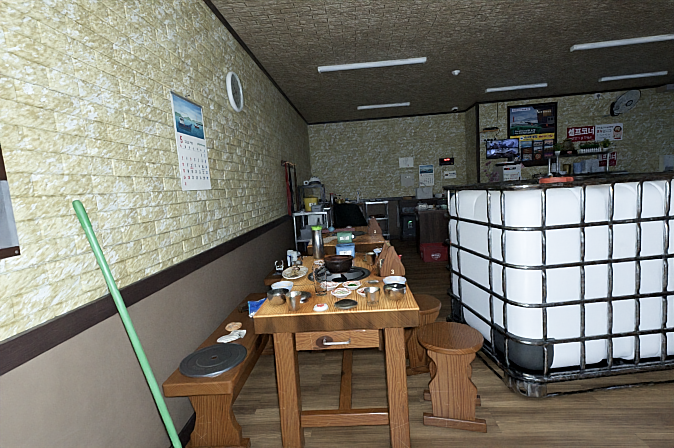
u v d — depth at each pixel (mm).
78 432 1137
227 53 2710
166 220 1700
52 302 1066
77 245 1172
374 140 7153
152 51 1691
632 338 1980
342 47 3348
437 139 7091
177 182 1826
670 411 1784
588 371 1949
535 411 1823
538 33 3387
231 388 1500
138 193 1502
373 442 1674
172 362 1681
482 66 4259
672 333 1993
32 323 1002
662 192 1922
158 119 1691
